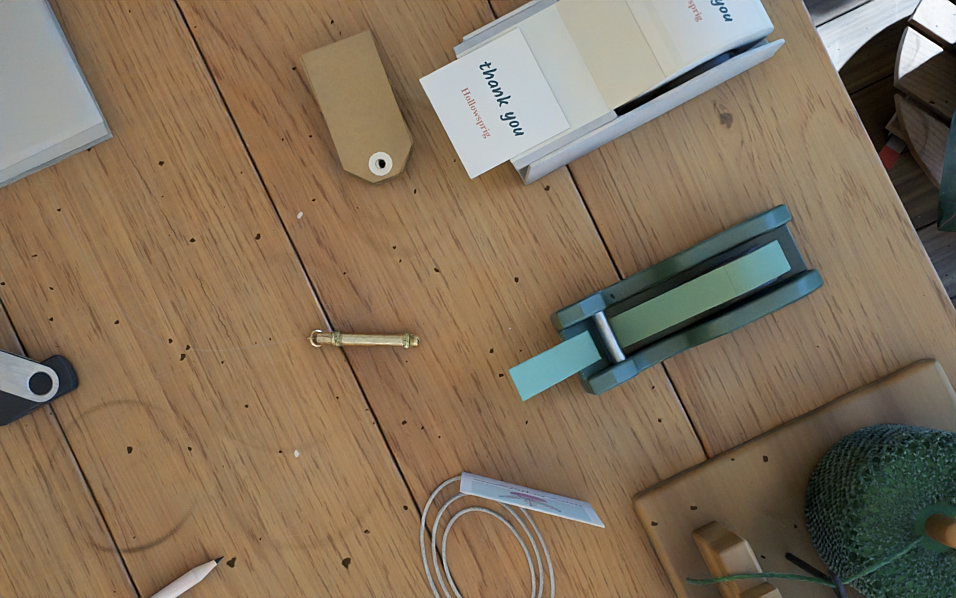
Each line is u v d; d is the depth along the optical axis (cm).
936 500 62.8
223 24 72.7
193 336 72.2
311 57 71.0
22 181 72.4
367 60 71.0
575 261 72.3
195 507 71.9
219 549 71.8
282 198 72.4
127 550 71.8
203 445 72.0
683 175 72.4
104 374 72.1
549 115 65.4
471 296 72.2
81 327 72.2
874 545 62.7
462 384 72.1
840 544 63.3
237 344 72.2
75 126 71.8
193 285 72.3
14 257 72.3
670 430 72.0
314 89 71.0
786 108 72.5
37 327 72.2
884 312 72.2
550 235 72.3
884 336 72.1
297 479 71.9
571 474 71.9
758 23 65.0
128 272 72.3
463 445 72.0
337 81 71.0
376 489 71.9
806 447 70.2
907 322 72.2
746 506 70.1
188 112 72.6
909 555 62.7
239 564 71.8
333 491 71.9
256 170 72.6
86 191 72.4
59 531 71.8
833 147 72.5
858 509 62.8
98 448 72.0
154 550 71.8
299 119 72.5
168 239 72.3
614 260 72.4
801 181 72.4
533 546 71.6
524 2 72.7
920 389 70.2
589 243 72.3
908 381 70.3
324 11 72.7
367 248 72.3
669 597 71.7
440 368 72.1
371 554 71.8
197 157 72.5
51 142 71.8
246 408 72.0
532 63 65.5
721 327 67.1
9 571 71.8
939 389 70.2
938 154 153.6
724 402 72.0
